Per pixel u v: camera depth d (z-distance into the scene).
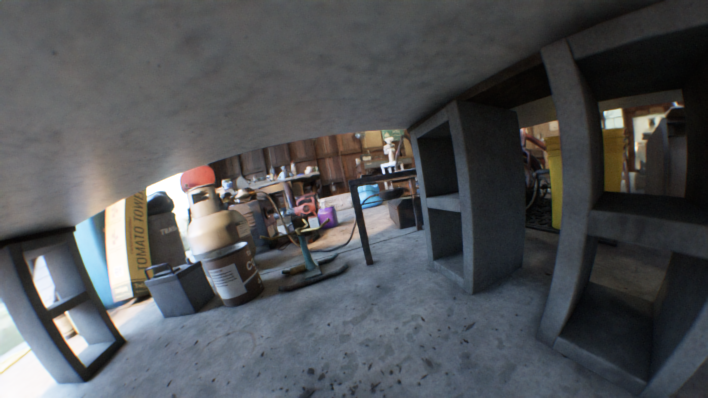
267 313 0.388
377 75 0.186
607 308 0.157
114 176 0.116
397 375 0.207
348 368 0.228
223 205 0.716
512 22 0.088
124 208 0.411
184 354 0.220
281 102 0.194
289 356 0.254
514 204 0.336
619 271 0.231
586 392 0.094
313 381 0.206
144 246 0.530
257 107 0.183
